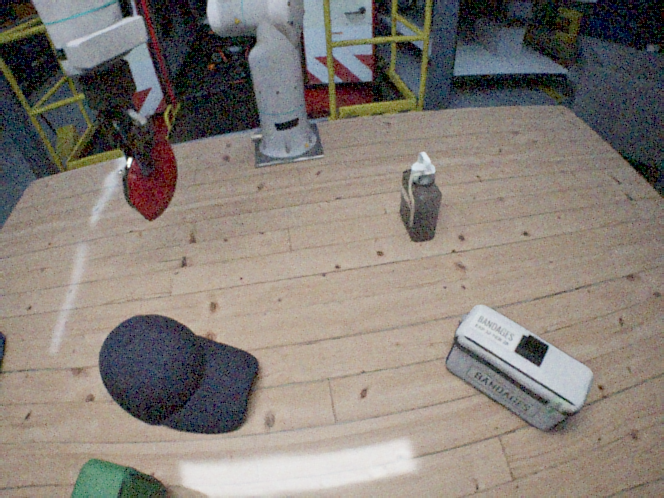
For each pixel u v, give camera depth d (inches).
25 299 27.05
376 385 21.24
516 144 37.50
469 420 19.28
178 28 124.92
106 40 13.87
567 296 24.18
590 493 15.42
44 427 19.54
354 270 27.23
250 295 26.28
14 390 21.27
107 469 13.20
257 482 17.77
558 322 22.87
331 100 95.06
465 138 38.53
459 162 35.54
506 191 32.24
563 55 139.13
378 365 22.11
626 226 28.37
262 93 32.68
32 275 28.95
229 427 19.48
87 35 13.59
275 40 28.56
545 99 106.49
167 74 109.22
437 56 84.73
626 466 15.98
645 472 15.63
